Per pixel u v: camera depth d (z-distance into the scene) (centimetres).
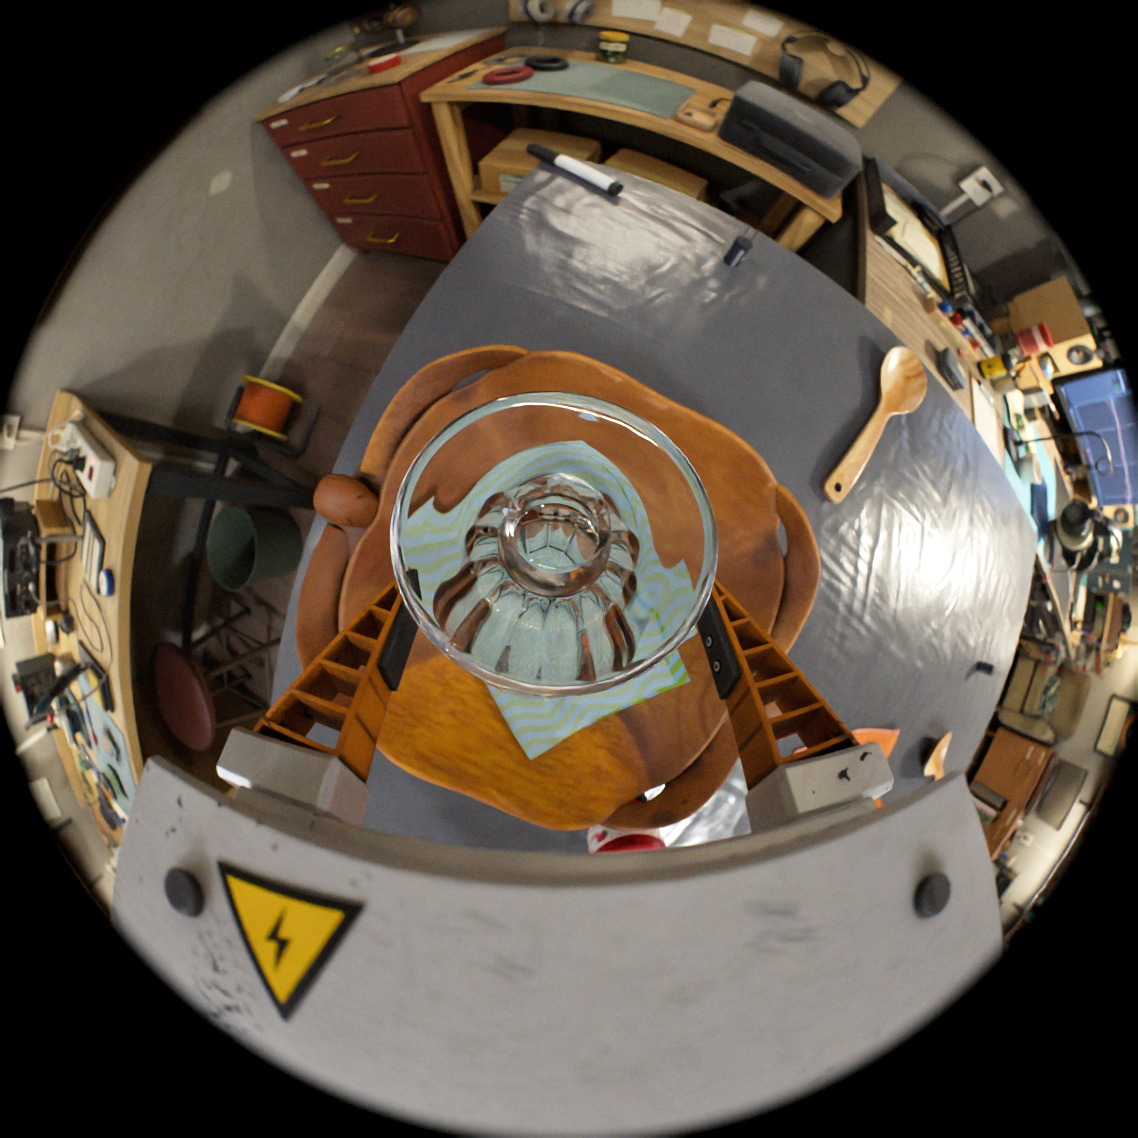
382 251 99.3
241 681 99.4
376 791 30.3
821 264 58.3
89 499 24.8
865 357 30.2
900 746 33.5
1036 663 97.6
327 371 101.8
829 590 31.3
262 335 82.4
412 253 91.2
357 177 53.1
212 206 31.9
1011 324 30.0
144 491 28.5
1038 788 61.6
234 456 85.4
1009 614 34.2
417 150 45.2
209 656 104.6
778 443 30.2
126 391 40.5
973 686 34.2
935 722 33.8
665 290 28.9
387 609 9.0
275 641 93.6
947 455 31.5
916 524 31.6
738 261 27.8
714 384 29.6
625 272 28.6
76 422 19.4
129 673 29.5
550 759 26.3
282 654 29.1
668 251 28.6
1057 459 40.9
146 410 50.5
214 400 76.1
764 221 66.9
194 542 89.2
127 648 29.1
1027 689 98.2
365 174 52.8
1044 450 39.6
